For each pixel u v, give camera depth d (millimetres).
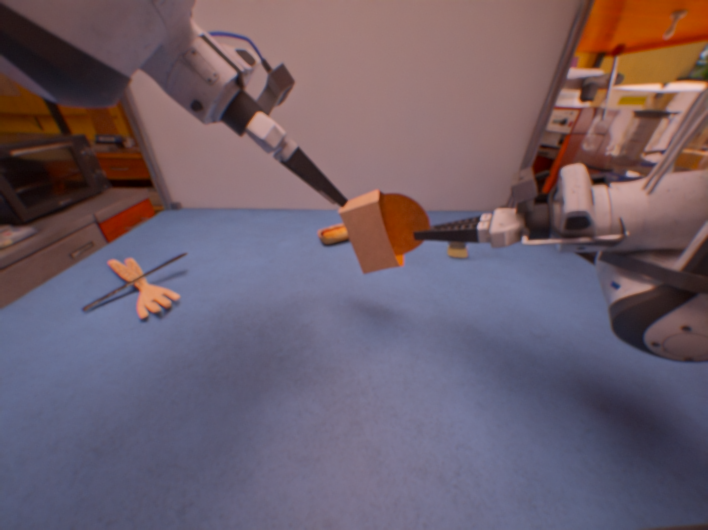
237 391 405
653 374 458
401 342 500
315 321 540
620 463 339
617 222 294
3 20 157
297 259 750
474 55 850
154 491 299
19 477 306
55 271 877
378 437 356
